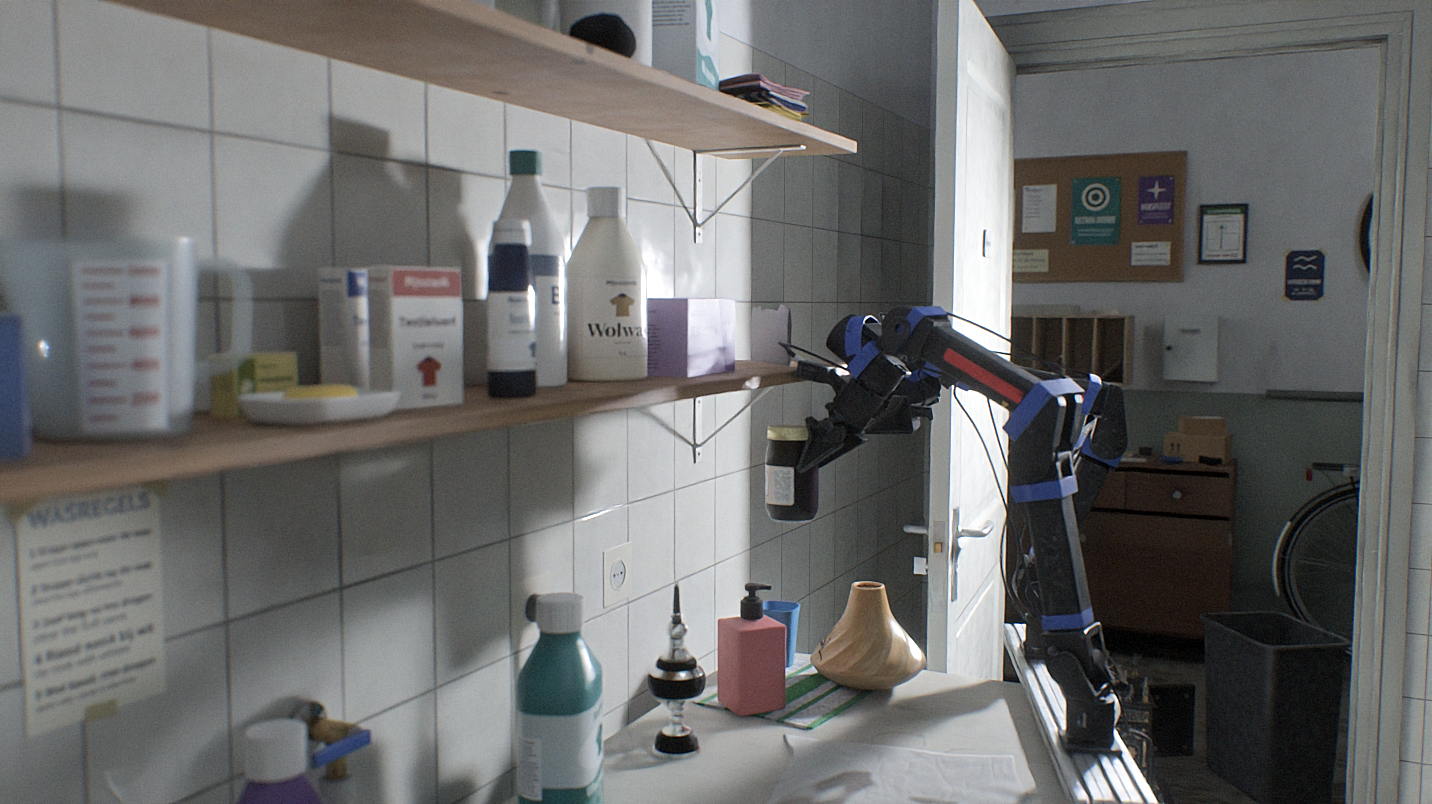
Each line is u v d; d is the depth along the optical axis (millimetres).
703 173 1991
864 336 1702
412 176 1343
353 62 1242
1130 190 5337
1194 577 4989
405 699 1365
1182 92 5228
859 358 1695
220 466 829
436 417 1037
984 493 2806
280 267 1174
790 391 2368
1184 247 5269
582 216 1662
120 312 830
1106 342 5431
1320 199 5029
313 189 1209
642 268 1521
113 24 1001
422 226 1361
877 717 1759
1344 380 5038
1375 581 2798
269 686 1181
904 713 1777
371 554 1306
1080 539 5150
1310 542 5137
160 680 1065
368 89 1275
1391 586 2774
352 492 1276
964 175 2371
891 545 3005
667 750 1597
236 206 1123
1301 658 3577
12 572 939
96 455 772
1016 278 5574
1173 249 5278
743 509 2186
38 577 958
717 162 2037
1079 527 1929
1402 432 2742
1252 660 3639
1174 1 2875
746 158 2055
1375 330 2761
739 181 2118
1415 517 2754
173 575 1075
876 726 1722
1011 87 2984
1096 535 5147
